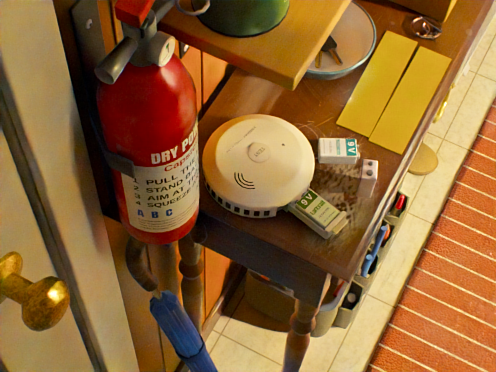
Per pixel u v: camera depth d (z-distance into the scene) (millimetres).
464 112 2033
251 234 950
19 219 714
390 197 980
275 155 949
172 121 683
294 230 948
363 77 1060
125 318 1085
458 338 1732
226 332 1726
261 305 1703
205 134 1009
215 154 951
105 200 874
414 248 1841
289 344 1235
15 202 693
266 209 933
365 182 942
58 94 644
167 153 714
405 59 1078
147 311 1227
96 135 745
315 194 948
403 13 1120
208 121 1019
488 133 1997
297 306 1112
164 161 723
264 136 962
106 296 972
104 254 902
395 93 1049
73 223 784
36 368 912
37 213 750
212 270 1519
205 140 1005
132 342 1172
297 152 955
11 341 815
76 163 731
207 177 947
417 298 1774
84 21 654
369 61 1076
